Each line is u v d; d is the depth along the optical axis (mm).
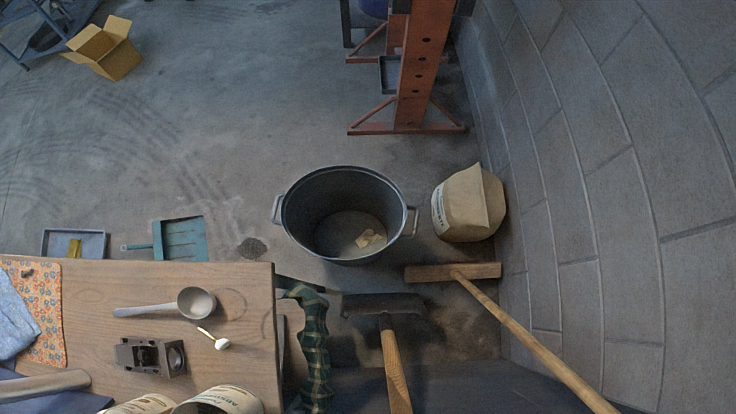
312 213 1317
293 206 1108
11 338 487
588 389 420
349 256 1426
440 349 1321
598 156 713
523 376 950
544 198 999
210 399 411
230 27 1809
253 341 533
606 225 699
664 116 490
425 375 1103
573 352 789
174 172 1538
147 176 1534
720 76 346
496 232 1410
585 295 771
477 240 1345
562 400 659
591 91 697
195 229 1460
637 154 585
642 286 569
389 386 646
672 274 491
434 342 1329
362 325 1351
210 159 1555
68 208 1488
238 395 464
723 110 358
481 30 1324
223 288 558
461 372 1106
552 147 920
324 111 1623
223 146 1574
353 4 1629
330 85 1667
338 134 1587
